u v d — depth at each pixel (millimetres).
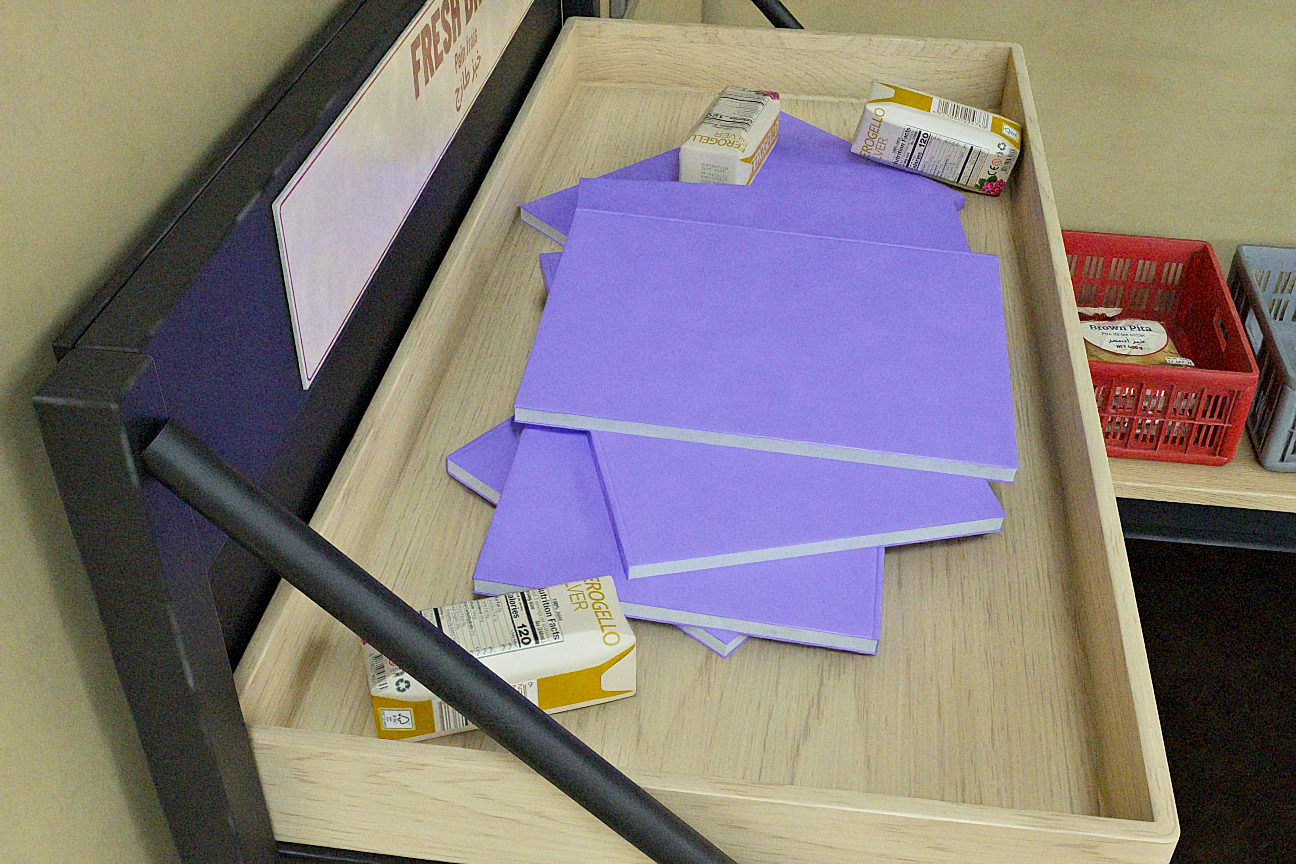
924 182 908
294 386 500
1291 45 2174
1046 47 2231
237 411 451
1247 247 2271
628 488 614
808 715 556
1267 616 2606
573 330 681
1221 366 2133
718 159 862
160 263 417
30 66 372
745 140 871
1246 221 2362
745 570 593
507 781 473
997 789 527
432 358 710
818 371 667
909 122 887
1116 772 512
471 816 487
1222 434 2032
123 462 370
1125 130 2296
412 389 678
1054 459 688
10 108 364
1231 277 2285
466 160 794
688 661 579
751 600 581
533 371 656
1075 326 695
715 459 630
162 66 447
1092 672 567
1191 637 2561
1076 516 628
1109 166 2337
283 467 551
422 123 624
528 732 424
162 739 440
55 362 399
